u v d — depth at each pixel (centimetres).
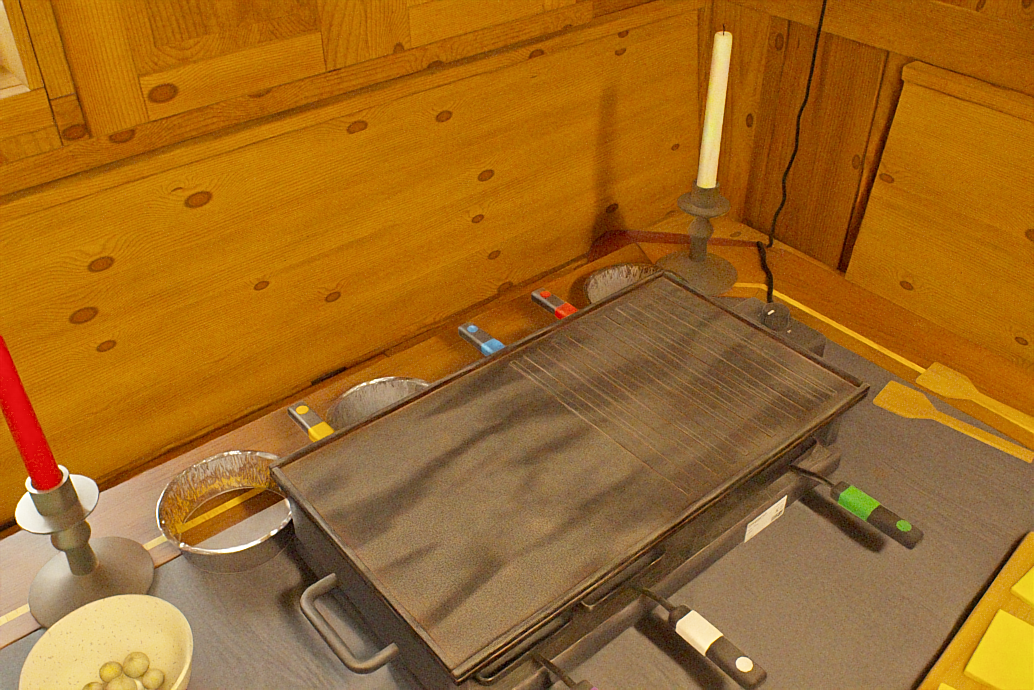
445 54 137.2
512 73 149.9
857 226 164.9
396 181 143.1
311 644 71.2
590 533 66.0
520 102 152.9
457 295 158.7
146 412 130.0
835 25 151.3
